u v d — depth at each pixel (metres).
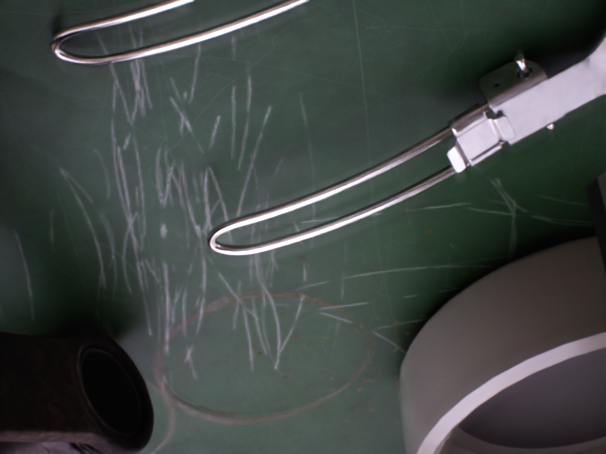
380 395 0.391
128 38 0.281
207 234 0.329
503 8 0.288
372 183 0.324
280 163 0.315
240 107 0.300
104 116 0.296
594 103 0.313
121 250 0.330
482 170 0.325
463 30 0.291
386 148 0.315
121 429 0.347
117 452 0.333
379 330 0.367
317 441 0.405
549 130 0.309
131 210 0.320
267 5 0.279
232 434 0.396
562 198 0.337
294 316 0.358
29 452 0.338
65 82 0.288
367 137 0.312
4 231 0.319
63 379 0.324
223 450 0.401
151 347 0.360
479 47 0.296
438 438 0.344
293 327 0.361
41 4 0.271
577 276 0.335
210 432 0.393
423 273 0.352
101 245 0.327
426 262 0.348
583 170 0.330
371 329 0.367
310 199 0.303
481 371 0.334
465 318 0.346
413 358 0.362
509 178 0.329
